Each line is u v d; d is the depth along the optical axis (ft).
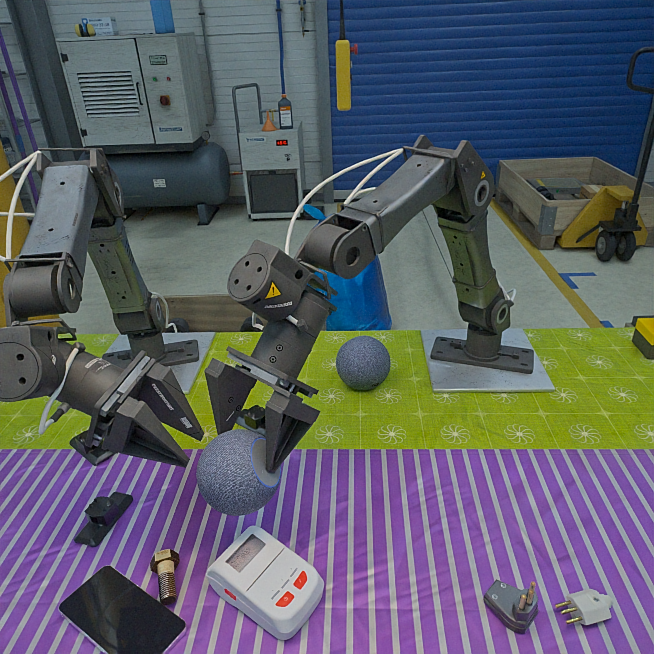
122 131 12.917
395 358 3.449
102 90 12.923
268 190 13.910
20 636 1.940
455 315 9.332
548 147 14.671
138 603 2.005
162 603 1.991
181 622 1.934
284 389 1.924
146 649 1.851
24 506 2.478
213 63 13.996
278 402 1.873
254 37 13.676
